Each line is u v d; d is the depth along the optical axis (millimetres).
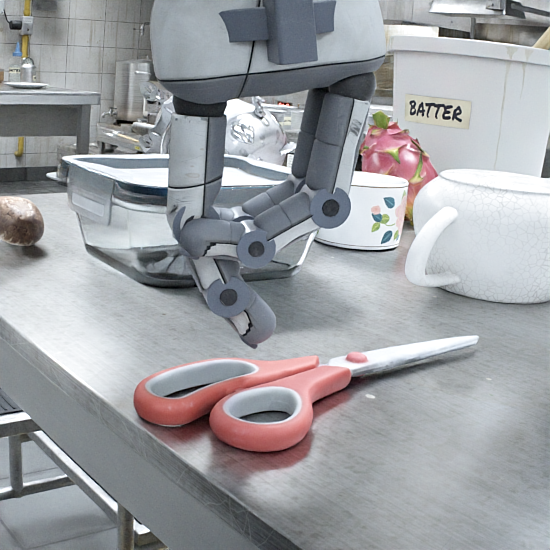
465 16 3899
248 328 365
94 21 6161
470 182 567
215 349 439
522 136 913
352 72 325
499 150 910
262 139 713
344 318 511
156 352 427
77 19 6073
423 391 402
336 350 452
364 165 859
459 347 457
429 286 559
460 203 560
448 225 555
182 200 339
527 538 272
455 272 575
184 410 339
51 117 3159
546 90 914
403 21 4538
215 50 309
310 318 505
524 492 305
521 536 273
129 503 354
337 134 335
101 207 541
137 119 5582
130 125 5955
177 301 519
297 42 294
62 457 1414
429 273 608
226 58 310
